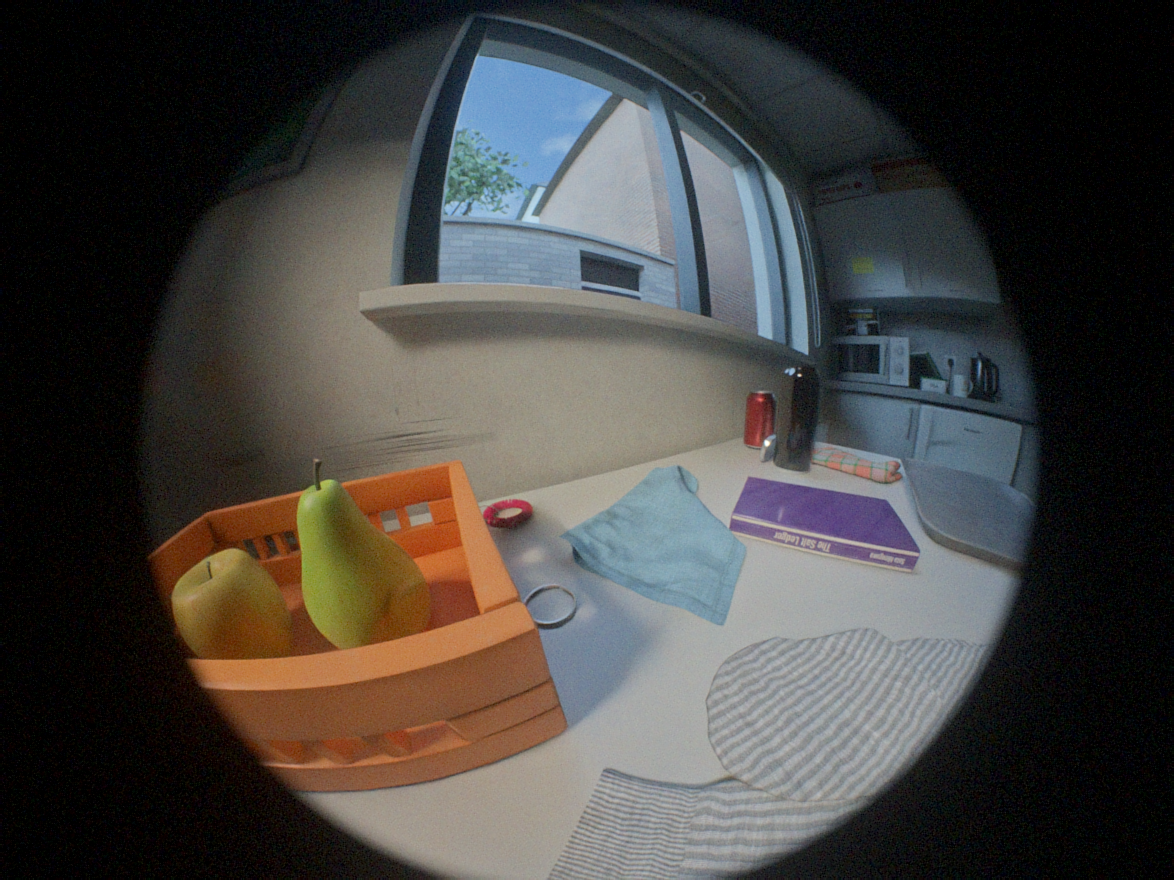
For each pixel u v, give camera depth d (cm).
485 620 5.0
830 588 12.0
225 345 11.0
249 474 15.8
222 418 12.4
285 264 13.4
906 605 7.5
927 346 64.9
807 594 12.2
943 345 54.8
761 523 18.7
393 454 26.3
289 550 11.7
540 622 13.1
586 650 11.5
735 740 5.2
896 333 81.7
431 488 17.7
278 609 6.5
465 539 8.5
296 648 6.7
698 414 51.4
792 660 8.0
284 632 6.2
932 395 49.5
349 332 20.8
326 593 6.4
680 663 10.1
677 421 48.5
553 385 34.9
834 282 92.0
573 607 14.2
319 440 21.2
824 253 89.9
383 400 24.6
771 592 13.4
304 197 11.1
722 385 54.1
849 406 90.7
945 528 10.7
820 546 15.2
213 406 11.2
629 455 44.1
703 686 8.6
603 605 14.7
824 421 82.3
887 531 12.5
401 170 16.9
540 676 5.3
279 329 15.6
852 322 94.0
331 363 20.4
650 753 5.9
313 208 12.7
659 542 20.7
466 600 13.8
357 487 14.5
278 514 10.7
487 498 33.4
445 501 18.5
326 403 21.0
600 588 16.2
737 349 55.2
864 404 83.3
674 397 46.9
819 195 75.6
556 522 25.5
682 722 7.0
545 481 37.3
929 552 9.9
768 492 23.4
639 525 23.4
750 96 40.4
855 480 27.0
